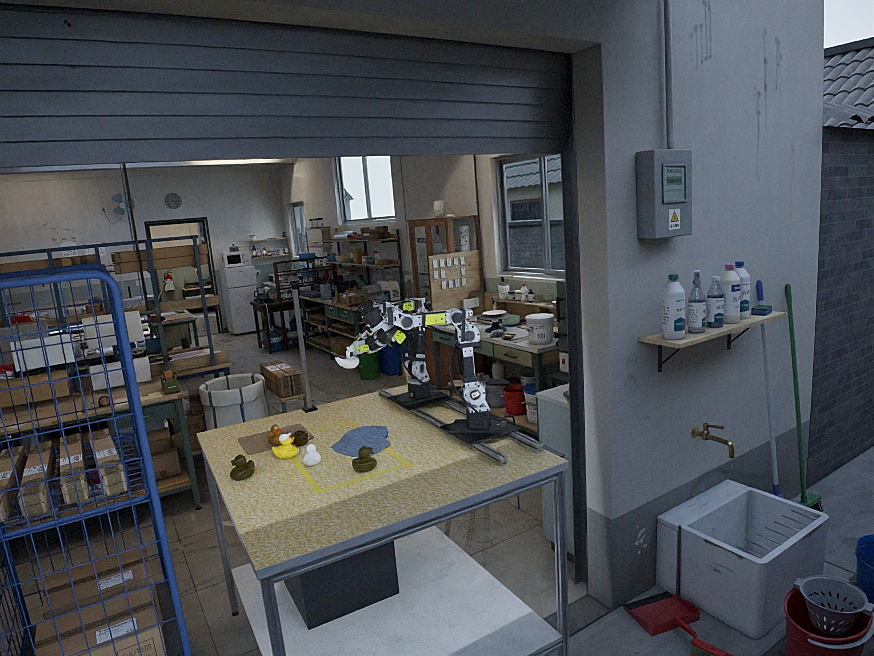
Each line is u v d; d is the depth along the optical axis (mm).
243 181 10159
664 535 2556
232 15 1505
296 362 7638
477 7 1765
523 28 1866
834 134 3033
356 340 2309
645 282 2338
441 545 2723
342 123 1800
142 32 1448
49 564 3186
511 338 4360
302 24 1626
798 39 2741
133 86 1469
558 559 2033
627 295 2290
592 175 2198
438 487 1835
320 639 2150
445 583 2434
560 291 3867
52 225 8721
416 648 2069
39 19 1328
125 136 1490
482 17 1779
